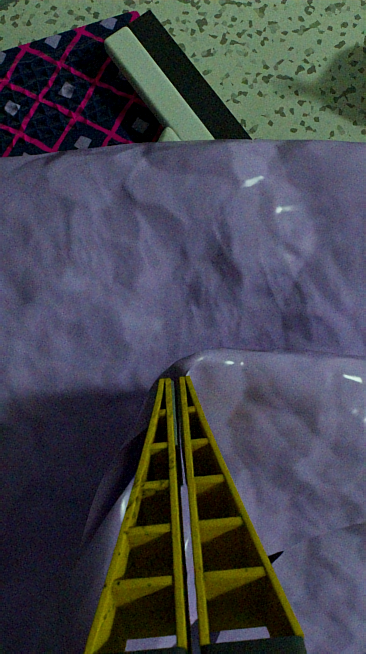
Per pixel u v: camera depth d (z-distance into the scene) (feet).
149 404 0.709
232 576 0.441
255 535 0.468
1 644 0.914
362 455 0.731
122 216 0.926
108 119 1.106
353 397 0.717
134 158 0.943
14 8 1.160
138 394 0.983
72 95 1.117
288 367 0.713
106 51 1.087
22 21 1.155
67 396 0.956
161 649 0.399
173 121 1.035
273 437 0.717
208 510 0.548
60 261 0.928
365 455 0.731
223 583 0.444
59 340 0.941
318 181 0.920
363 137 1.087
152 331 0.964
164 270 0.943
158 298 0.953
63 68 1.126
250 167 0.924
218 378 0.686
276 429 0.712
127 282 0.941
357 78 1.105
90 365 0.958
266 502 0.762
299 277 0.945
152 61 1.056
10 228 0.929
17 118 1.115
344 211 0.919
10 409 0.929
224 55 1.124
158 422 0.604
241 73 1.117
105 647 0.434
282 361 0.719
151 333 0.965
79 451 0.973
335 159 0.929
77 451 0.971
